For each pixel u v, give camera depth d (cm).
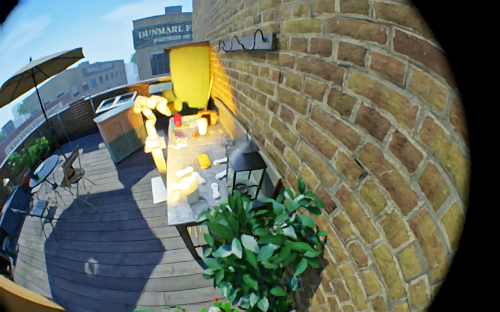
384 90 14.2
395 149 14.9
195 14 198.0
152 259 122.8
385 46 8.4
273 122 65.7
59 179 199.1
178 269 117.6
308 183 48.5
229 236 34.0
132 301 85.4
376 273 15.5
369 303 12.5
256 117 82.0
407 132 11.1
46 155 224.1
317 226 44.4
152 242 137.1
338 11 14.1
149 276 108.7
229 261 38.1
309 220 35.1
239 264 40.2
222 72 124.8
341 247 31.5
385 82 13.2
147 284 102.1
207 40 152.8
